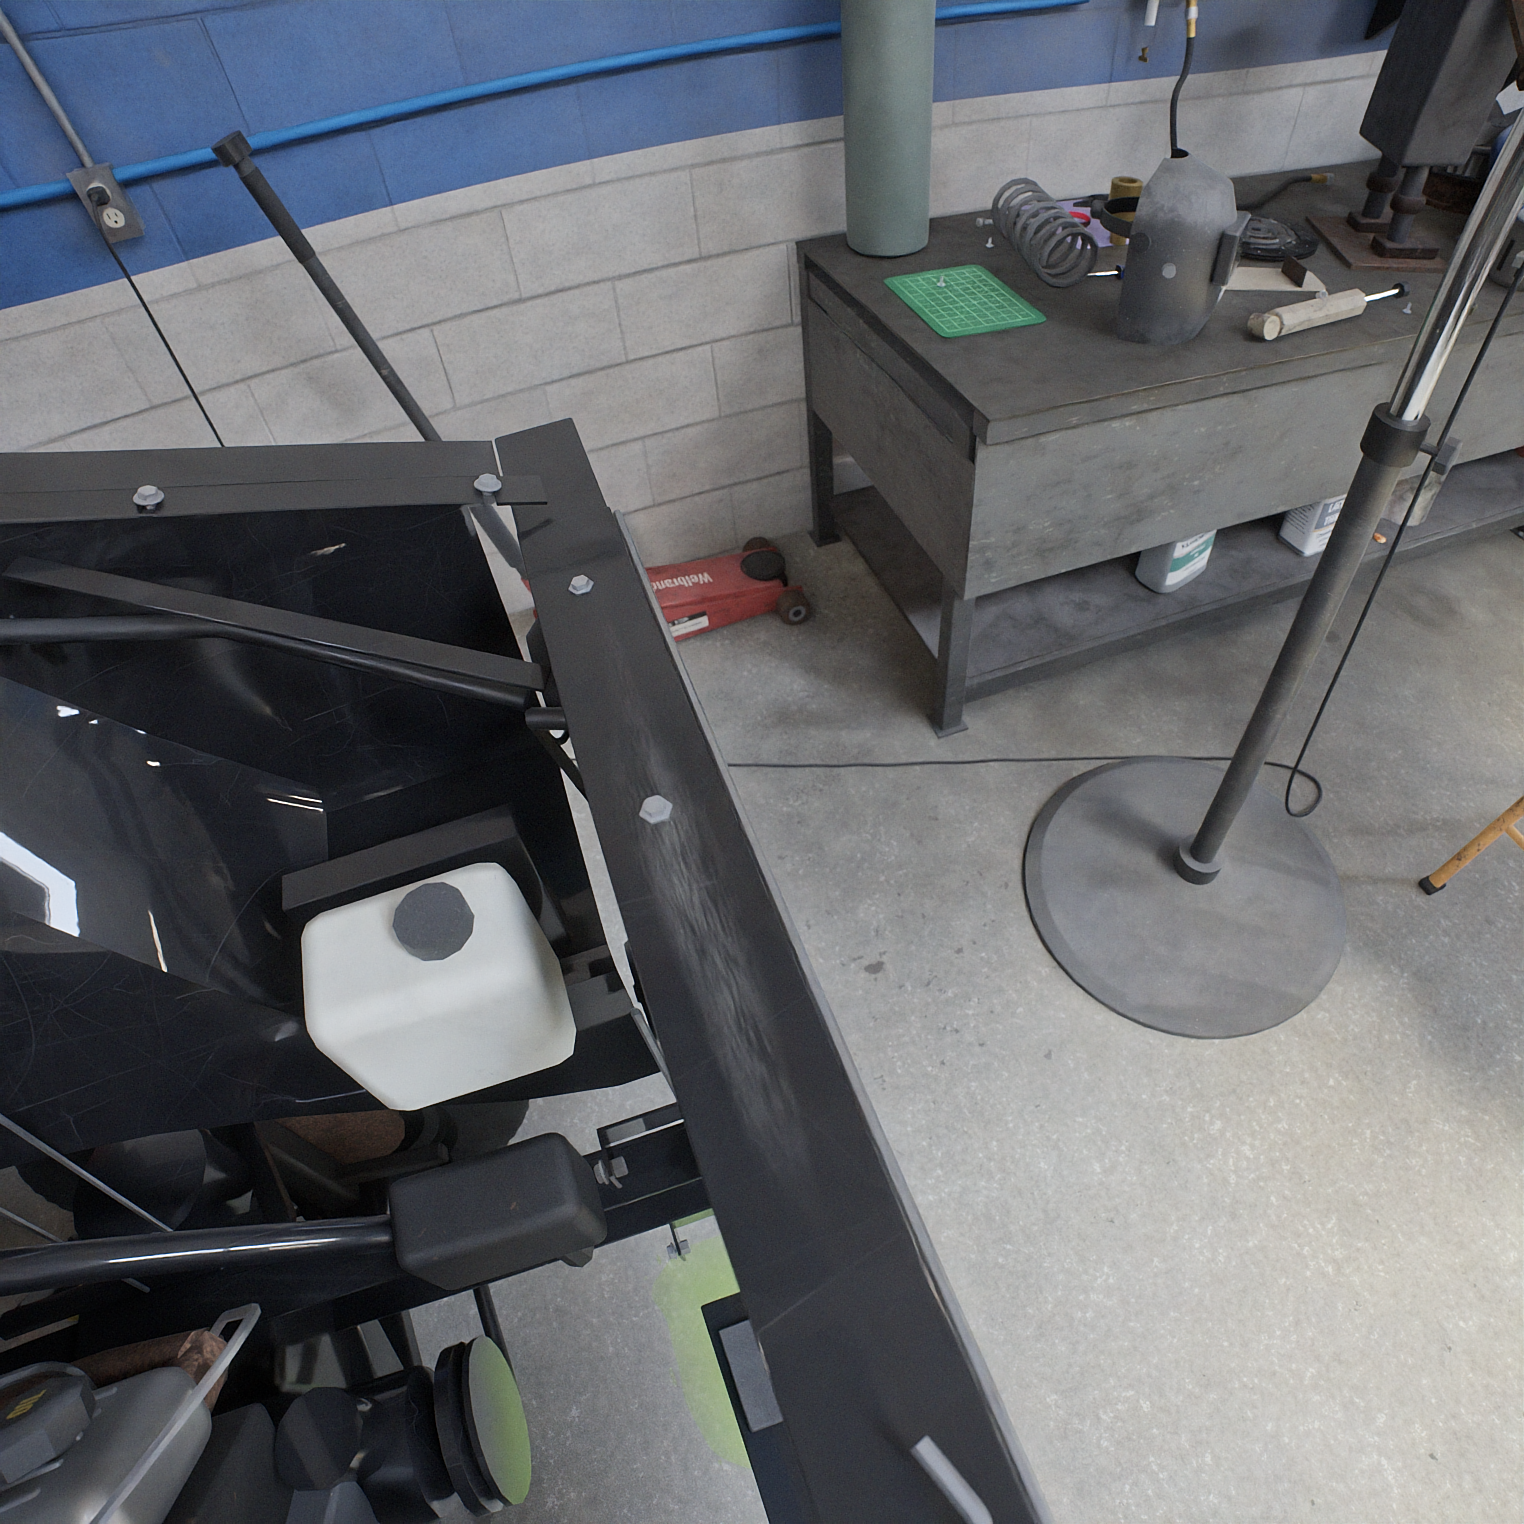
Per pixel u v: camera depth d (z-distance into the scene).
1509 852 1.769
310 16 1.370
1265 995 1.595
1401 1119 1.454
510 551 2.010
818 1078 0.412
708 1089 0.412
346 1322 0.901
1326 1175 1.410
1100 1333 1.298
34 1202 1.501
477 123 1.575
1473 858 1.768
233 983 0.663
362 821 0.820
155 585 0.577
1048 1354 1.286
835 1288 0.354
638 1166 0.874
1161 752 2.007
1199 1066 1.555
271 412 1.828
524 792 0.829
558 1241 0.766
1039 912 1.759
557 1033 0.610
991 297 1.695
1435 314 0.881
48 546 0.570
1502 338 1.697
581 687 0.580
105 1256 0.615
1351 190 2.074
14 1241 1.458
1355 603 2.277
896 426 1.766
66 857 0.614
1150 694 2.118
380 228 1.650
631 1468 1.222
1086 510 1.669
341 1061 0.544
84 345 1.591
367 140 1.530
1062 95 1.888
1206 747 2.007
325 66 1.425
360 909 0.569
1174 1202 1.412
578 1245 0.794
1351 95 2.097
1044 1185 1.452
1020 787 1.974
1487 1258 1.301
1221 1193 1.413
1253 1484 1.150
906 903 1.815
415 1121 1.323
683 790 0.522
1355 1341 1.249
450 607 0.737
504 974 0.541
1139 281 1.461
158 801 0.689
